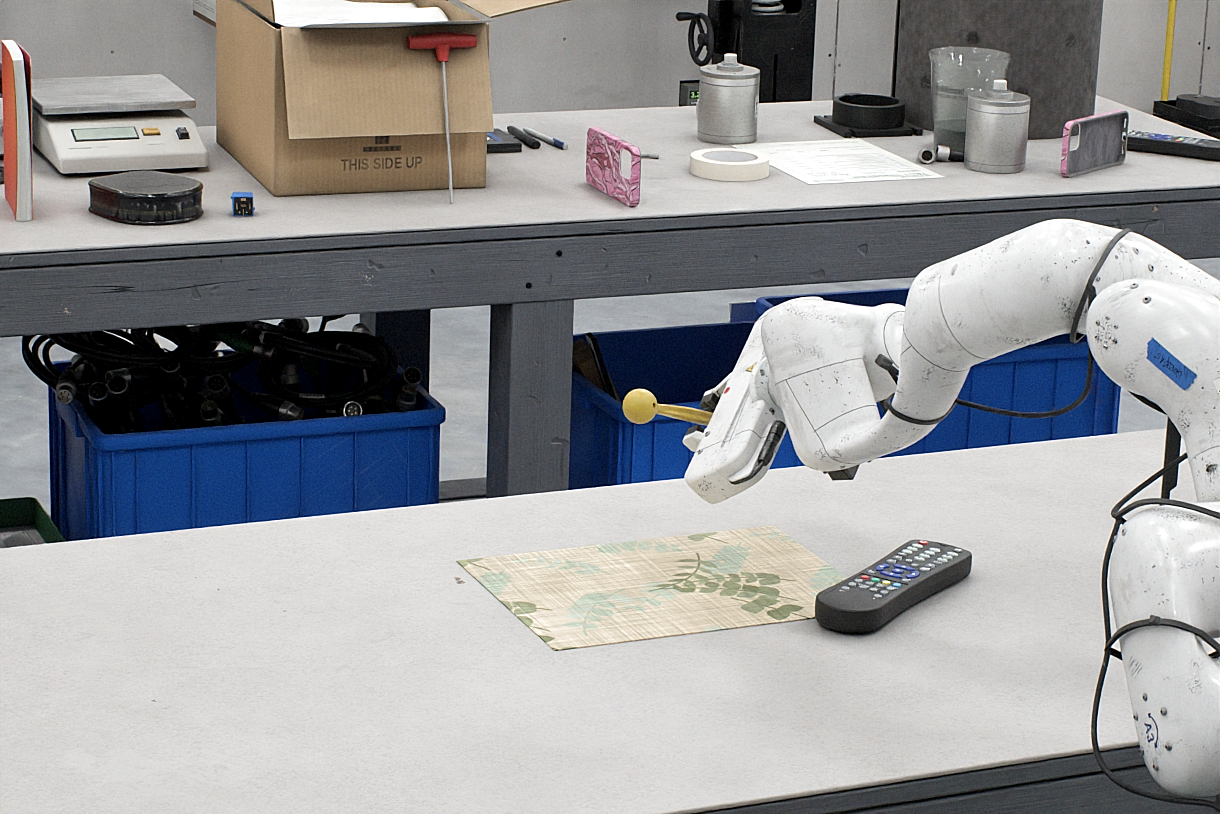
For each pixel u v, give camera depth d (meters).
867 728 2.299
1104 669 2.075
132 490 4.033
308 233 3.812
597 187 4.118
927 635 2.498
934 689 2.382
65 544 2.641
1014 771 2.255
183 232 3.794
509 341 3.969
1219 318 2.096
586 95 7.937
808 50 7.679
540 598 2.548
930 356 2.312
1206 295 2.176
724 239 4.036
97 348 4.049
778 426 2.530
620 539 2.707
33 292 3.700
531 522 2.744
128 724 2.256
